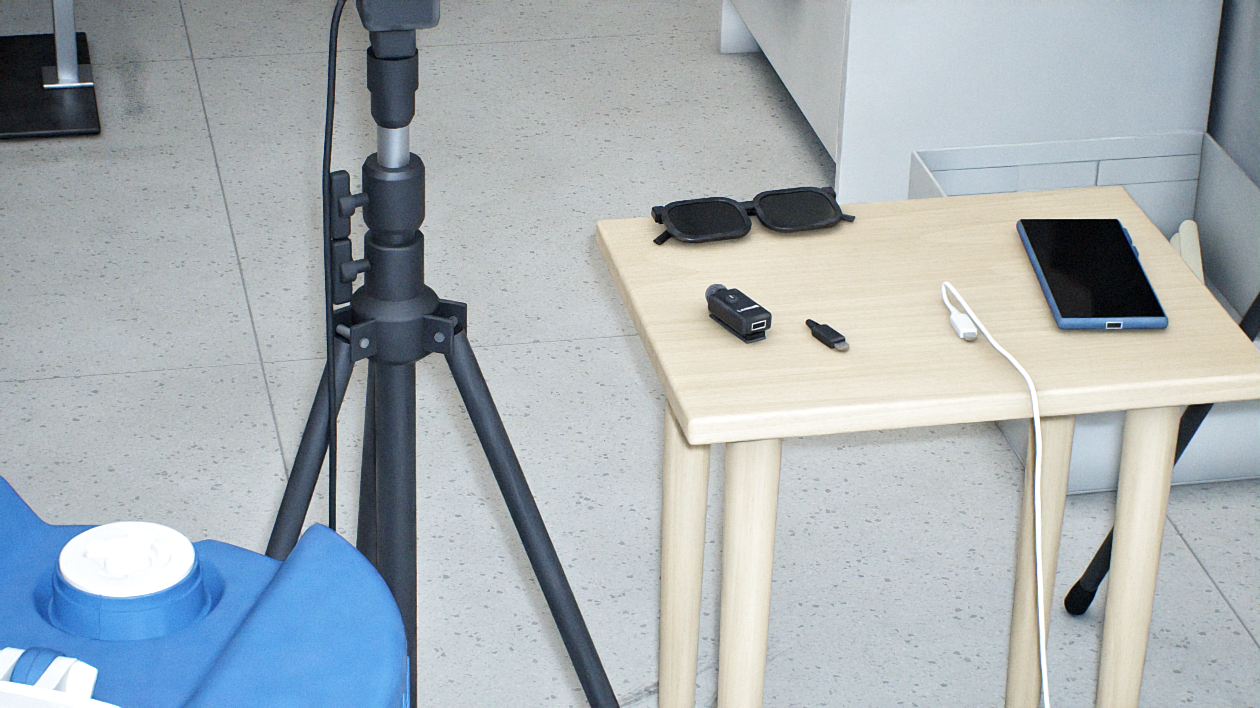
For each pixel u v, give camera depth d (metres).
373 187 1.794
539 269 3.303
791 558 2.797
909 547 2.820
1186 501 2.908
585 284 3.274
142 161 3.519
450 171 3.518
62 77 3.678
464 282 3.271
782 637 2.682
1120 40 3.340
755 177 3.527
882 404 1.979
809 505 2.881
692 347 2.039
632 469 2.931
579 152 3.575
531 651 2.651
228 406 3.018
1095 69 3.351
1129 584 2.143
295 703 1.416
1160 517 2.121
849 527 2.848
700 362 2.021
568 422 3.009
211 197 3.439
